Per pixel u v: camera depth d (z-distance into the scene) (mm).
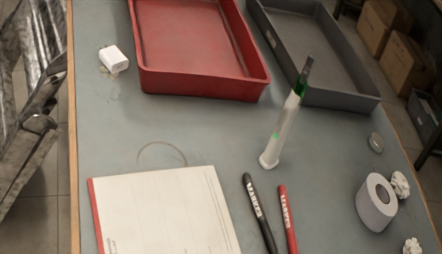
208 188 623
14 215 1522
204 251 577
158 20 823
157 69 663
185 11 843
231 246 579
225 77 658
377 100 663
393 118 1791
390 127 710
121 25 816
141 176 634
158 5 852
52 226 1498
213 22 827
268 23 771
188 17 832
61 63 960
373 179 578
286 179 637
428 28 1637
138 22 818
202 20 829
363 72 718
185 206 609
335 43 807
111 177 634
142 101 712
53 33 1081
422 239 582
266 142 672
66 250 1456
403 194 601
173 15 834
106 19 827
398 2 1710
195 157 656
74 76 745
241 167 647
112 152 662
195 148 664
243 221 603
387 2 1729
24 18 1234
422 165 1578
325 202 618
